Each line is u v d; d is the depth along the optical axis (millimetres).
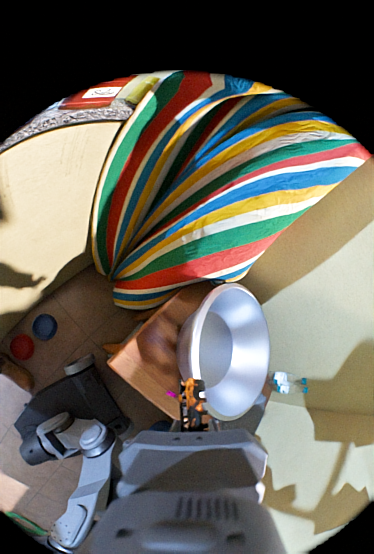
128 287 698
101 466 311
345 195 151
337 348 421
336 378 494
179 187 301
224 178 254
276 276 429
